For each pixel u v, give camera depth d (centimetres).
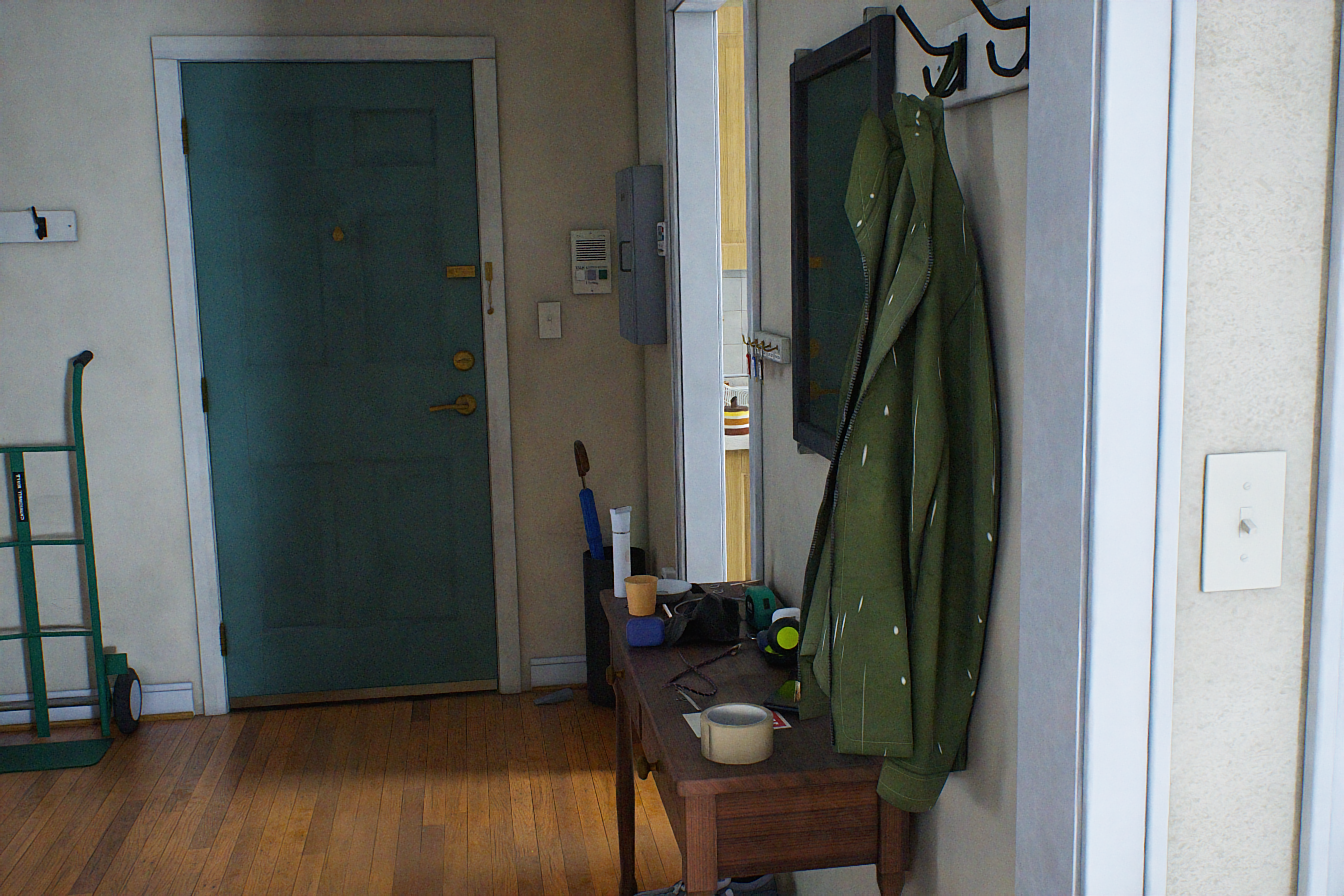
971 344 144.8
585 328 428.3
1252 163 105.6
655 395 409.9
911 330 147.3
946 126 155.8
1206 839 113.9
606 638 421.5
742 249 399.4
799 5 219.2
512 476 430.0
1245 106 104.8
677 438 361.5
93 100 396.0
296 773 377.1
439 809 350.8
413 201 414.4
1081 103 104.6
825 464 216.1
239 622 425.0
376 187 412.1
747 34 250.3
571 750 389.6
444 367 423.3
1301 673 113.0
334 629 430.0
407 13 406.1
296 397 417.6
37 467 408.7
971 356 144.9
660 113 373.8
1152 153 102.9
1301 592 111.8
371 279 416.3
